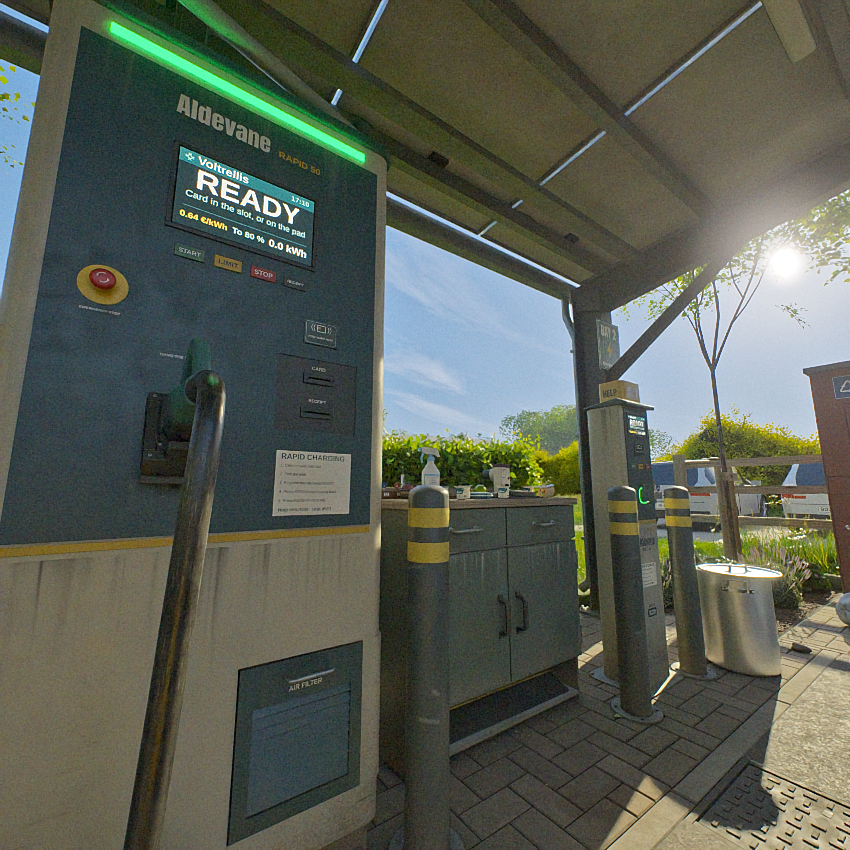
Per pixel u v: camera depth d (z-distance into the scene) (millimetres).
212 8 944
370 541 1067
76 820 685
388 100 1710
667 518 2141
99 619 735
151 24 907
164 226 876
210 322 905
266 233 1005
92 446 758
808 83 1944
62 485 727
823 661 2140
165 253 871
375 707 1017
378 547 1087
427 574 1065
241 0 1360
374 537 1077
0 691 654
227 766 819
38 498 706
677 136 2188
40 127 784
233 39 997
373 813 986
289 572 938
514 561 1610
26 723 666
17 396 710
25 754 661
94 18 854
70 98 808
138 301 831
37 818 660
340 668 972
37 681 680
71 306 767
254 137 1021
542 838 1058
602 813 1139
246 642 868
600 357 3036
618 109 1977
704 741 1465
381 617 1451
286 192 1051
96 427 765
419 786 990
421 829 974
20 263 739
